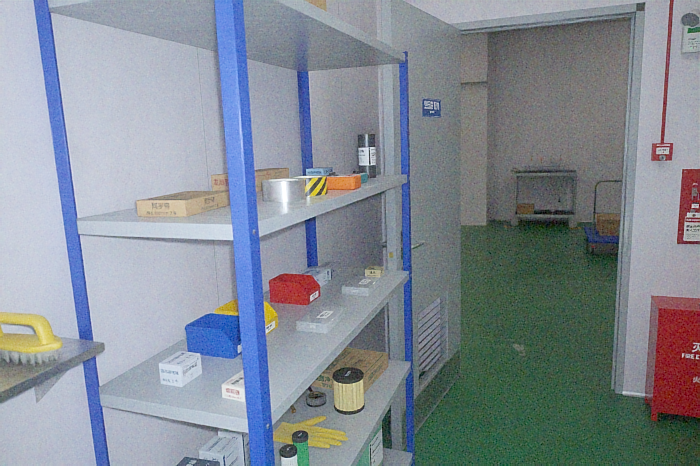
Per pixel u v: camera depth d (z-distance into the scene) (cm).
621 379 295.8
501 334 391.4
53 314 109.8
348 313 163.3
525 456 243.5
